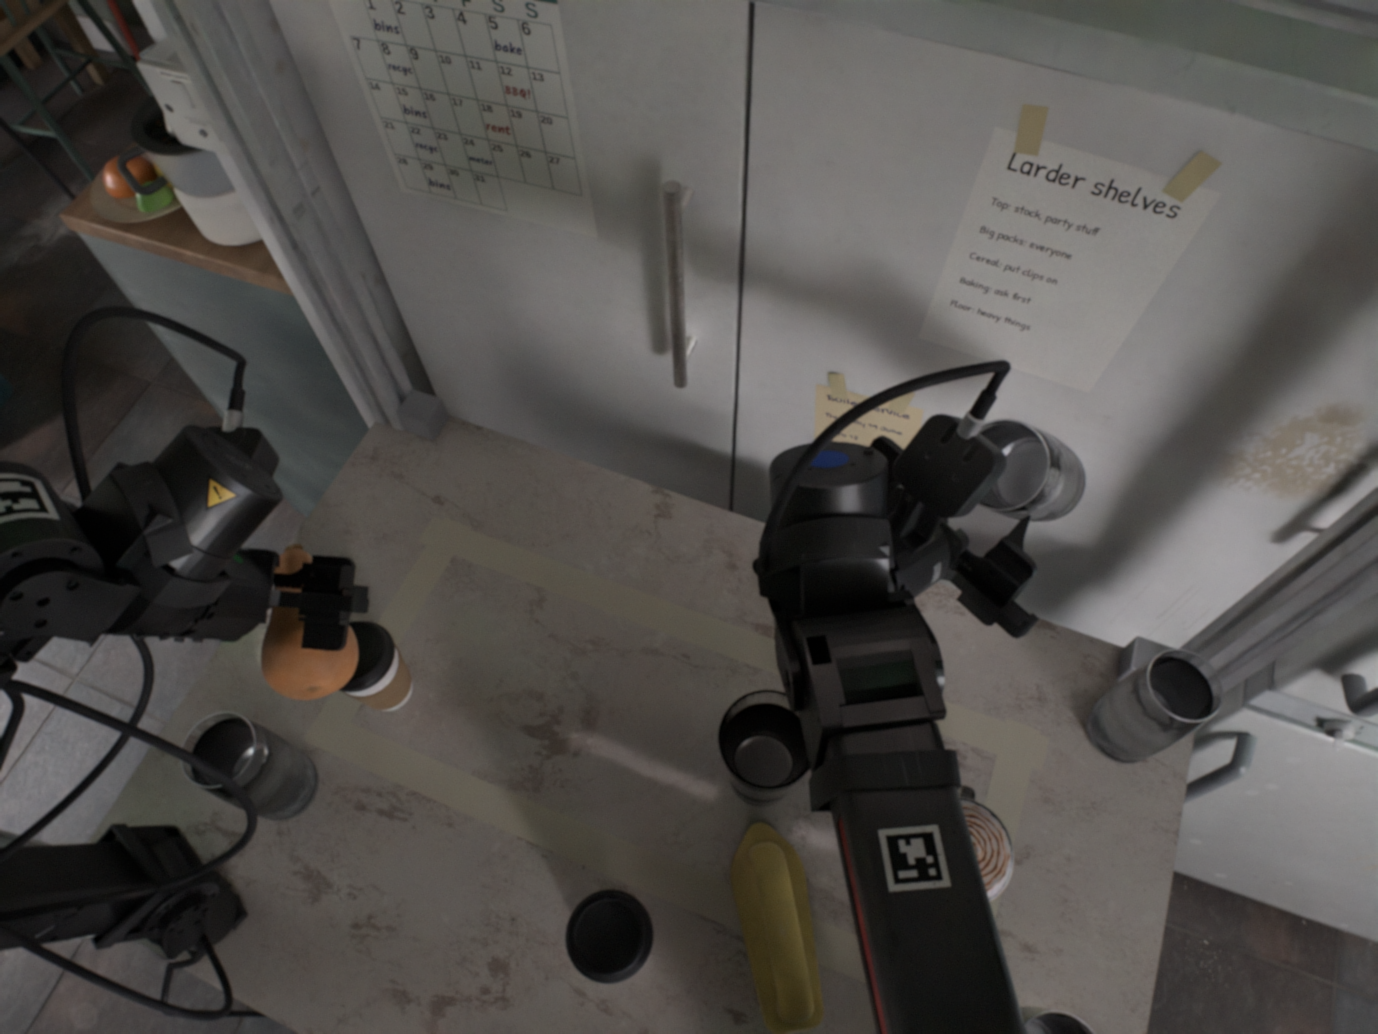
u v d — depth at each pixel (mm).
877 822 373
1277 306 586
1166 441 733
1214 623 753
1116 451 767
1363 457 663
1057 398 741
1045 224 606
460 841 780
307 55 732
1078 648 857
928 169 606
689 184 699
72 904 536
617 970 631
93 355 2201
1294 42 250
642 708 837
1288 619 667
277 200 716
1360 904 1295
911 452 491
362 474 974
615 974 631
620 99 654
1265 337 611
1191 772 1129
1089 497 832
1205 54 246
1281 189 519
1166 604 929
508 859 772
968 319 706
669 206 674
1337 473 686
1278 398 650
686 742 820
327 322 857
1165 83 257
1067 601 999
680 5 572
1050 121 543
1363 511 568
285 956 734
